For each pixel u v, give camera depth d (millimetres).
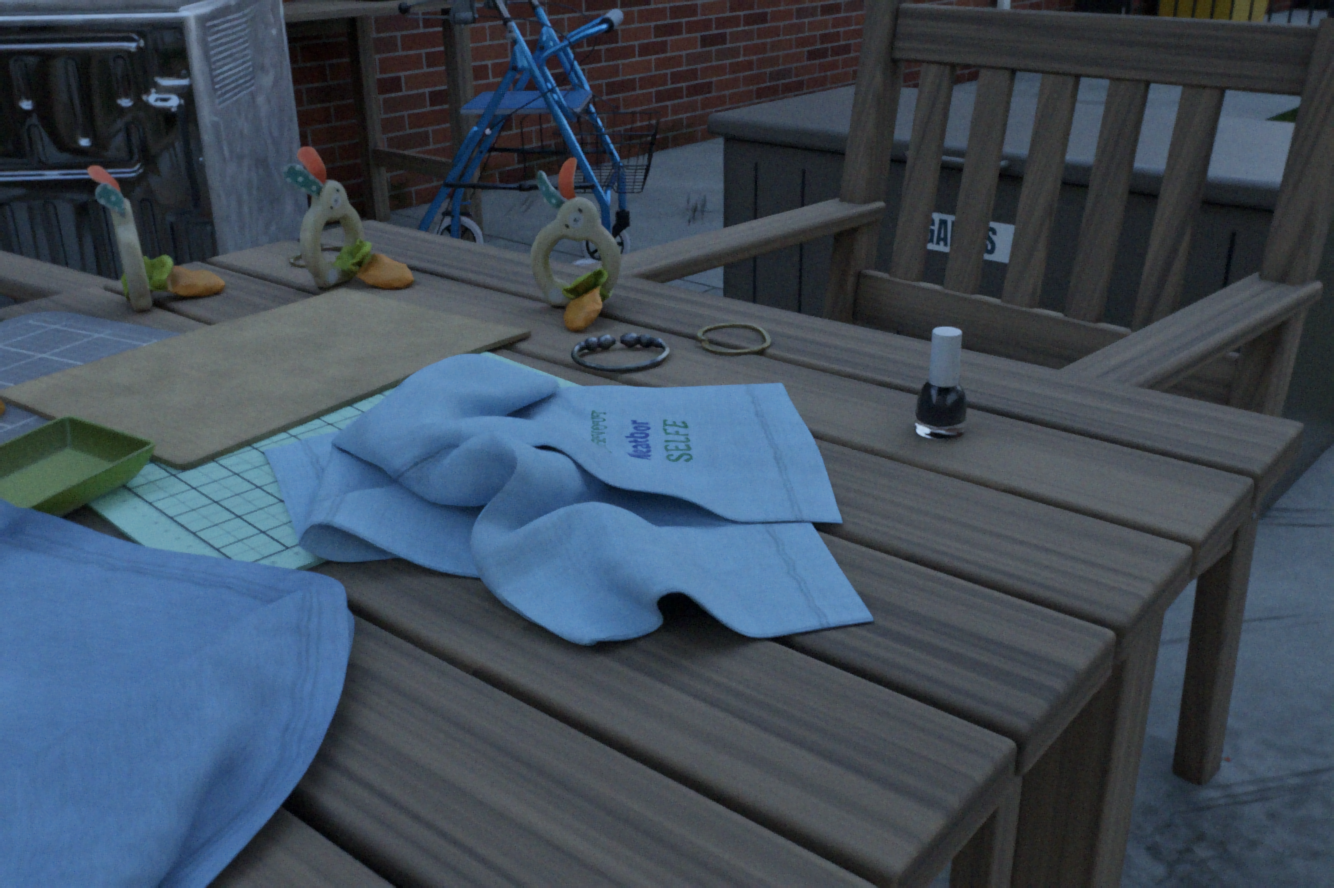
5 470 702
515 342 924
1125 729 801
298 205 2479
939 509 662
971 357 878
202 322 997
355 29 4107
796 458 715
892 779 461
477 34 4614
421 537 621
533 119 4921
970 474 703
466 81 3869
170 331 953
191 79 1891
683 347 908
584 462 635
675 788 458
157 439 747
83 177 1946
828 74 6320
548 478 601
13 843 422
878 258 2464
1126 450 728
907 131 2380
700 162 5266
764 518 645
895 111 1664
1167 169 1393
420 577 605
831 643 545
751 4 5735
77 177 1946
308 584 582
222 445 737
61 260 2003
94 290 1068
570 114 3170
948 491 682
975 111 1551
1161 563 605
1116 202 1439
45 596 588
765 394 811
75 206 1963
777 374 853
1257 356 1333
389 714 503
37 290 1371
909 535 636
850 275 1698
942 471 713
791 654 538
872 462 718
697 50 5538
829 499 667
